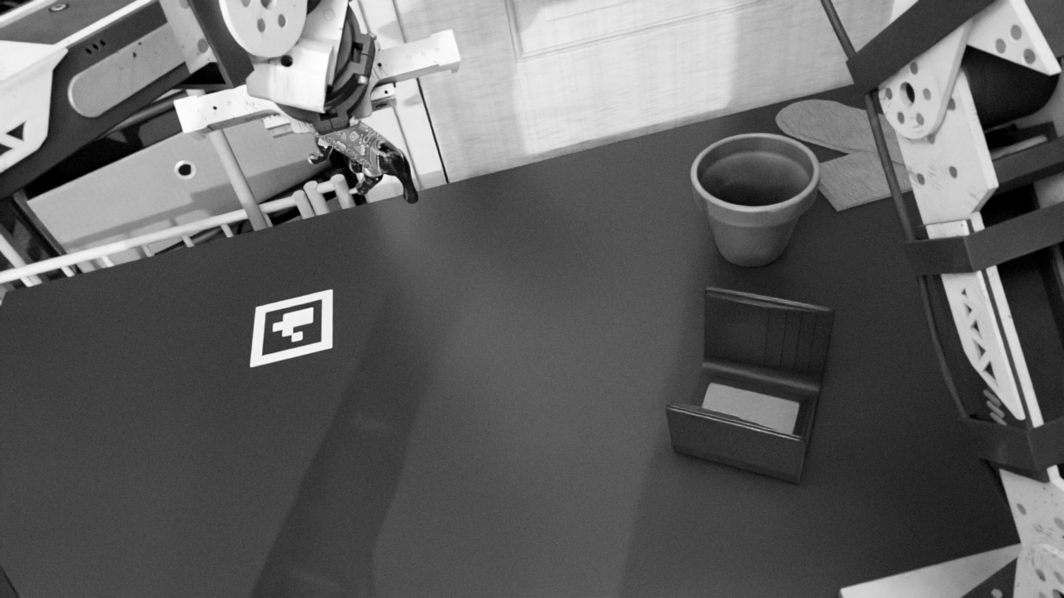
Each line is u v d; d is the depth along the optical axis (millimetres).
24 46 279
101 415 776
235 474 701
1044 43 297
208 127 508
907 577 533
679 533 595
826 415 643
